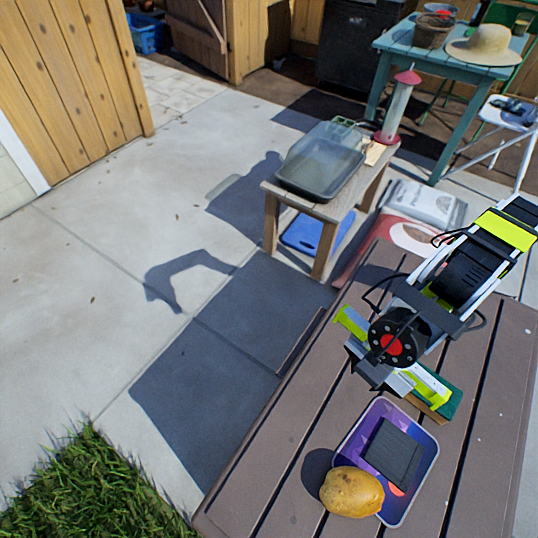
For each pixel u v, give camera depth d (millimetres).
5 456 1126
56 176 1971
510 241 416
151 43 3316
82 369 1318
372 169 1440
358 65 2587
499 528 596
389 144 1538
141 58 3305
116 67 1959
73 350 1367
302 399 732
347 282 946
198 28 2864
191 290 1565
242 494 621
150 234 1787
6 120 1625
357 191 1343
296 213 1912
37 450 1138
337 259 1702
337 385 753
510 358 801
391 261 987
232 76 2887
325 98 2831
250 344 1400
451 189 2085
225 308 1508
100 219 1852
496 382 763
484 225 433
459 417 714
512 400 738
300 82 3025
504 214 462
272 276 1626
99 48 1827
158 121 2534
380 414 711
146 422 1200
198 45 2990
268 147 2336
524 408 736
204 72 3121
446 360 795
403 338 357
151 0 3455
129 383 1291
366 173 1421
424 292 416
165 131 2445
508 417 716
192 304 1518
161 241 1756
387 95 2900
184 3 2839
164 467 1113
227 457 1135
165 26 3937
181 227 1824
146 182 2065
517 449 684
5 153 1704
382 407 720
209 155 2260
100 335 1412
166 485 1082
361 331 495
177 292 1557
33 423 1191
